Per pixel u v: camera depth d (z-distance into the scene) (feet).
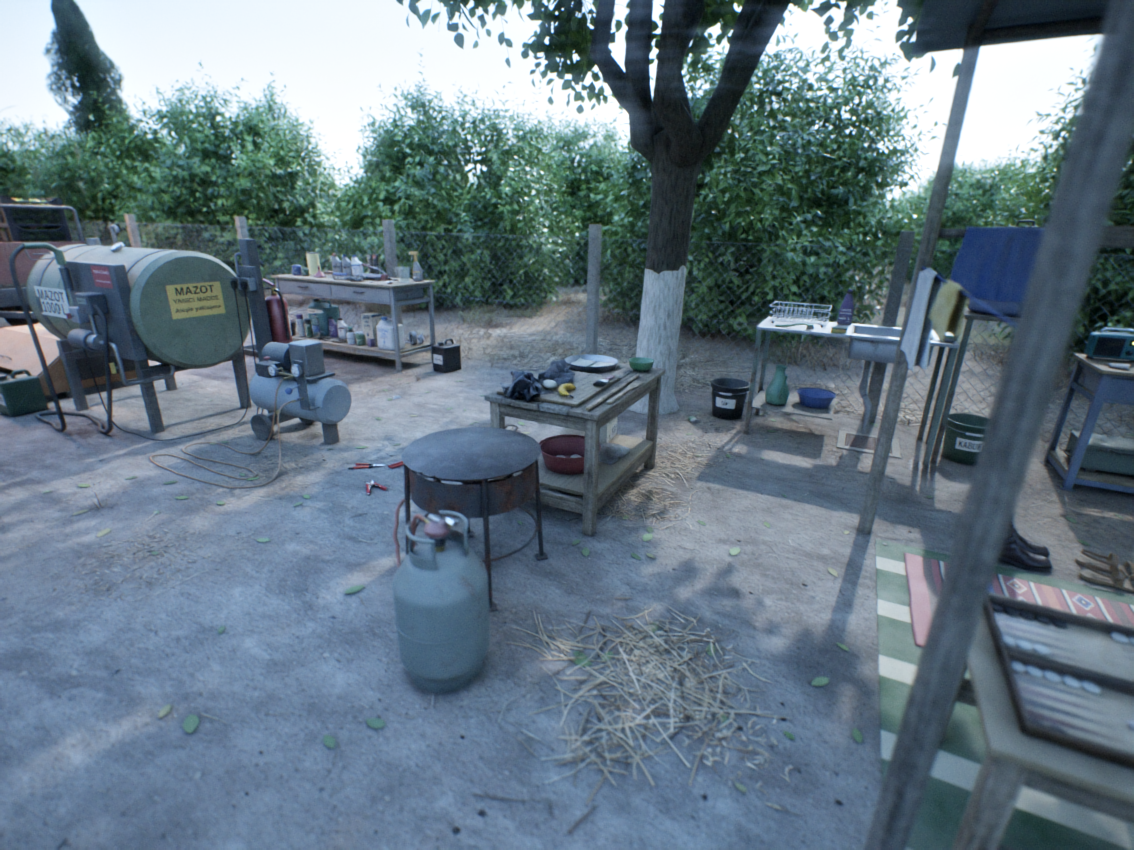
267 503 9.803
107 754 5.181
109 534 8.741
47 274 13.016
